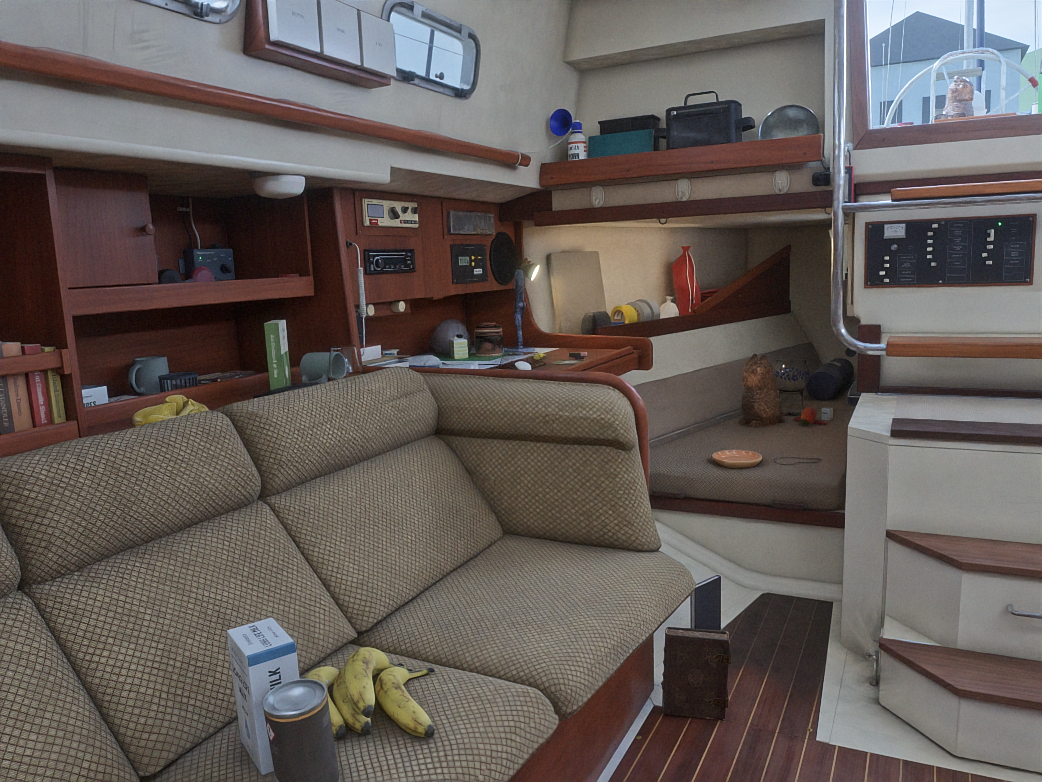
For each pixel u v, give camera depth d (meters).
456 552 1.644
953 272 2.263
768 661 1.998
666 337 3.268
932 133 2.218
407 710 1.056
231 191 2.083
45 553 1.034
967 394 2.260
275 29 1.479
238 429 1.418
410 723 1.043
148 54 1.335
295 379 2.101
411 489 1.675
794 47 2.518
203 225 2.180
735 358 3.576
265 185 1.709
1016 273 2.189
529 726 1.117
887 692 1.737
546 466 1.771
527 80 2.526
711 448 2.763
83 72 1.187
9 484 1.040
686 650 1.740
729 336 3.623
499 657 1.269
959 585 1.670
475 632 1.343
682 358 3.283
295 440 1.462
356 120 1.767
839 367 3.742
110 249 1.587
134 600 1.101
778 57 2.545
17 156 1.308
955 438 1.763
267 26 1.486
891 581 1.868
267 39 1.487
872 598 1.939
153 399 1.708
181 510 1.230
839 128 2.124
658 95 2.748
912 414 2.050
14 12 1.126
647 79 2.756
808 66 2.508
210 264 2.153
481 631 1.346
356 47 1.684
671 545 2.536
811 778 1.536
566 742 1.412
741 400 3.138
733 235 4.120
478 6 2.183
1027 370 2.209
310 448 1.490
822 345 4.151
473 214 2.734
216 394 1.864
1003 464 1.737
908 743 1.627
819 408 3.441
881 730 1.679
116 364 1.989
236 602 1.208
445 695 1.150
